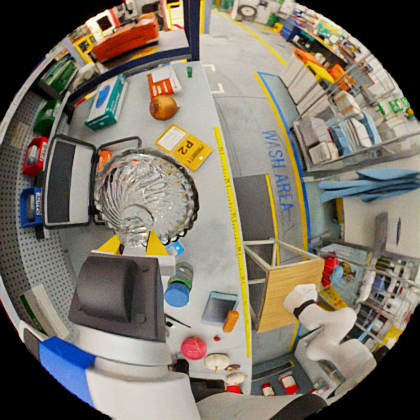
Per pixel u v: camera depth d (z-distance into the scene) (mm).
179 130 368
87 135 364
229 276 397
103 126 363
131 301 63
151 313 62
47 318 133
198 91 382
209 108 385
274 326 573
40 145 198
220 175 390
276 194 1318
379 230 436
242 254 397
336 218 1287
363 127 492
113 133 371
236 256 396
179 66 375
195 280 392
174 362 395
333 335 215
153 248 130
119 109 361
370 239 605
